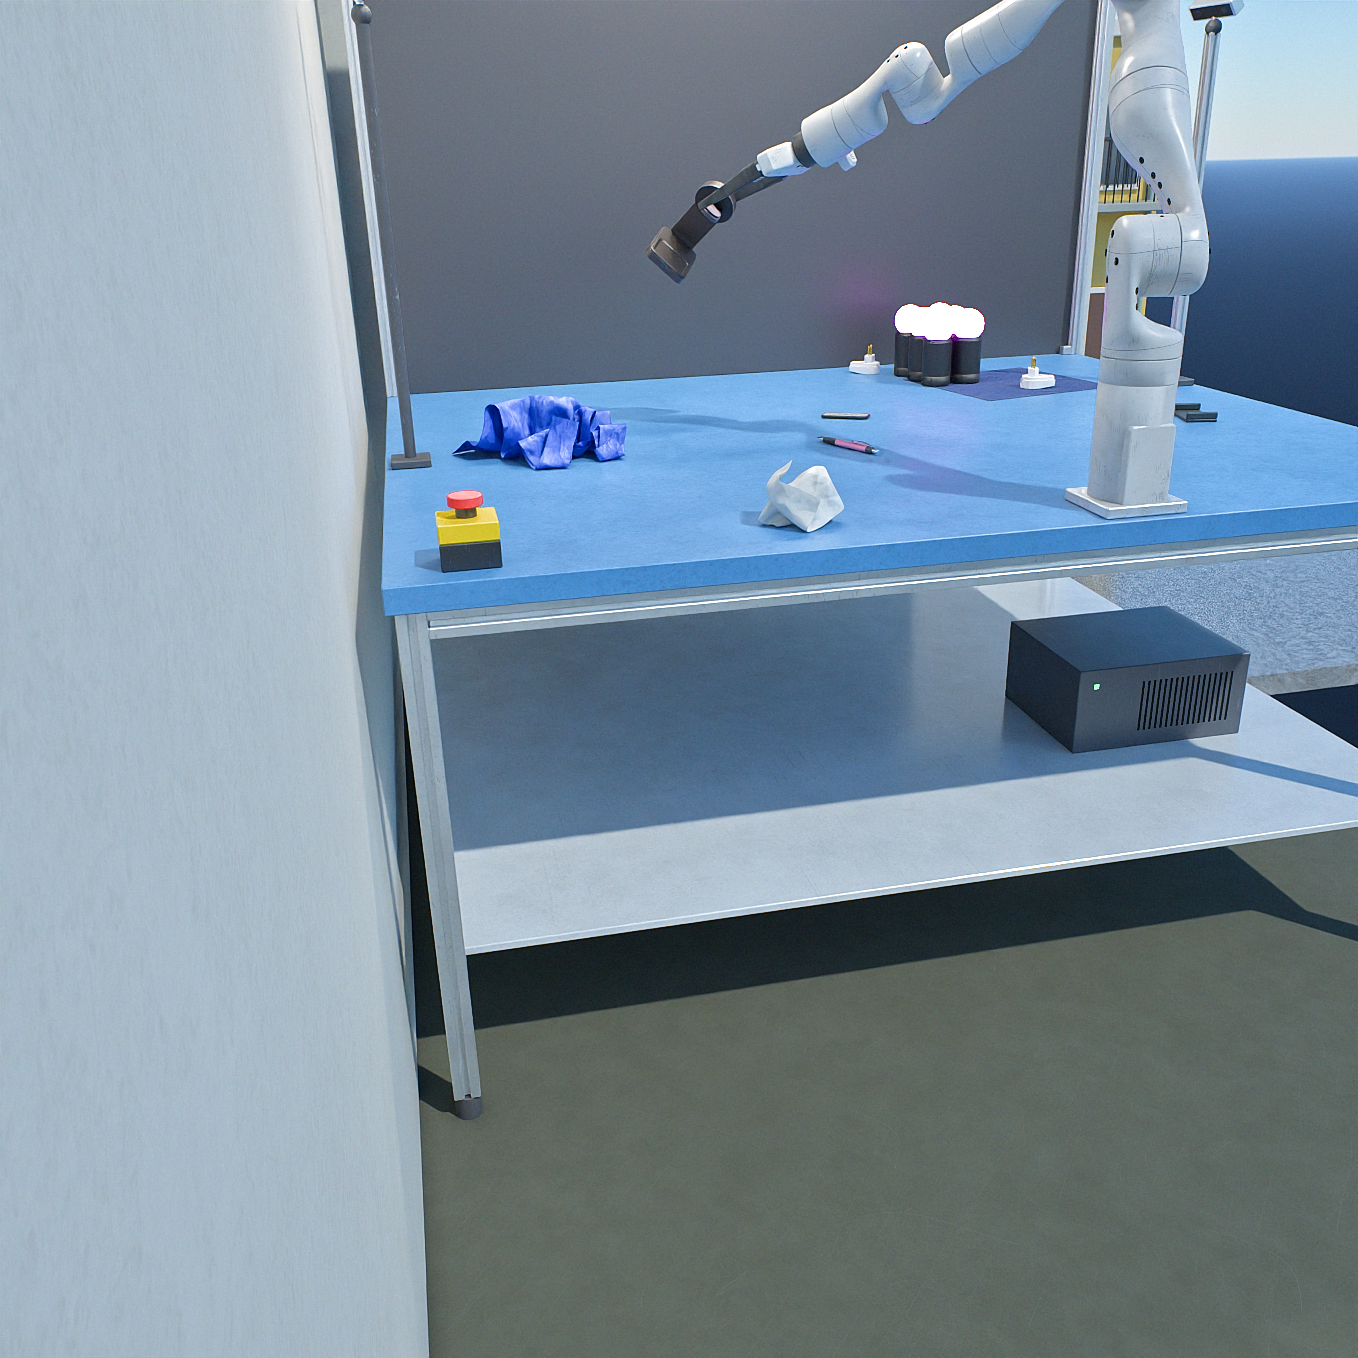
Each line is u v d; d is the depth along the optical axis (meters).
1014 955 1.949
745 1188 1.521
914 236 2.626
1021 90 2.561
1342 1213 1.458
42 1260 0.240
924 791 1.943
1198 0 2.163
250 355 0.730
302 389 1.071
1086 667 2.009
